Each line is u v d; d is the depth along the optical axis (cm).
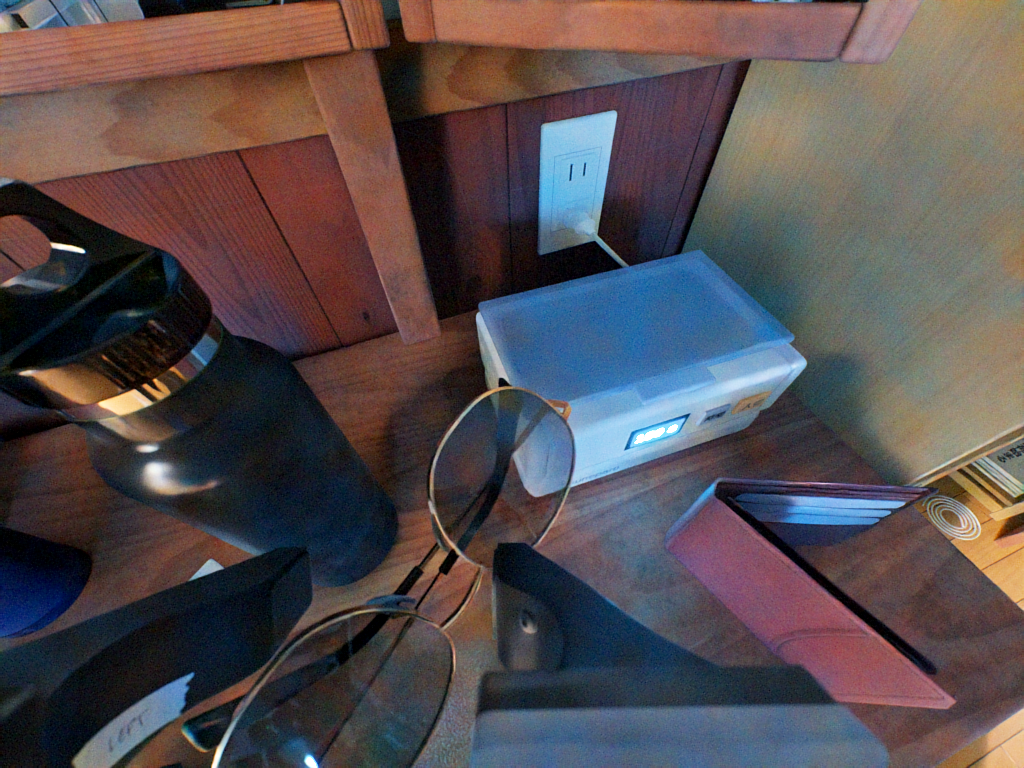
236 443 13.7
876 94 26.5
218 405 13.4
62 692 6.2
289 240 31.8
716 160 39.4
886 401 31.7
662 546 27.3
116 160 23.9
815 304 34.6
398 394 36.0
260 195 28.8
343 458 19.8
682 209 44.7
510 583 9.1
